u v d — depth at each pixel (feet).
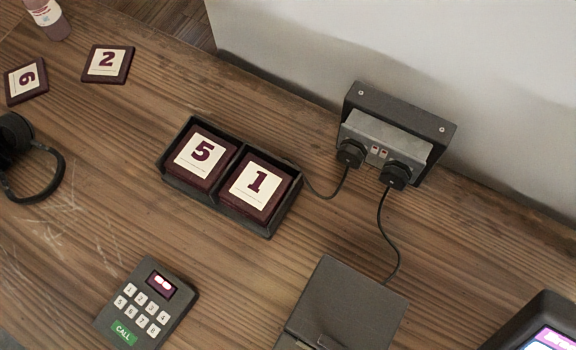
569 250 2.557
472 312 2.442
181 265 2.593
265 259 2.592
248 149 2.683
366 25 2.445
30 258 2.631
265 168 2.574
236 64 3.668
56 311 2.503
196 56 3.189
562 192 2.719
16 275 2.590
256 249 2.617
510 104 2.347
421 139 2.222
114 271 2.590
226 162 2.604
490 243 2.593
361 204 2.710
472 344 2.375
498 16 1.922
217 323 2.459
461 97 2.521
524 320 1.387
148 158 2.875
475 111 2.555
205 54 3.194
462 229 2.632
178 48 3.222
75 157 2.894
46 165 2.877
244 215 2.587
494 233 2.616
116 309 2.417
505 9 1.869
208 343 2.419
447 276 2.526
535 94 2.183
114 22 3.342
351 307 2.042
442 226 2.642
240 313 2.477
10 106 3.039
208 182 2.549
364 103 2.276
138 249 2.638
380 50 2.557
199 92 3.067
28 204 2.729
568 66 1.917
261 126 2.947
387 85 2.801
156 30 3.296
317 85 3.253
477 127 2.668
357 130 2.241
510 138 2.582
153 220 2.707
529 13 1.812
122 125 2.979
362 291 2.069
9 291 2.551
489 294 2.478
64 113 3.032
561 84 2.029
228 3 2.985
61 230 2.697
